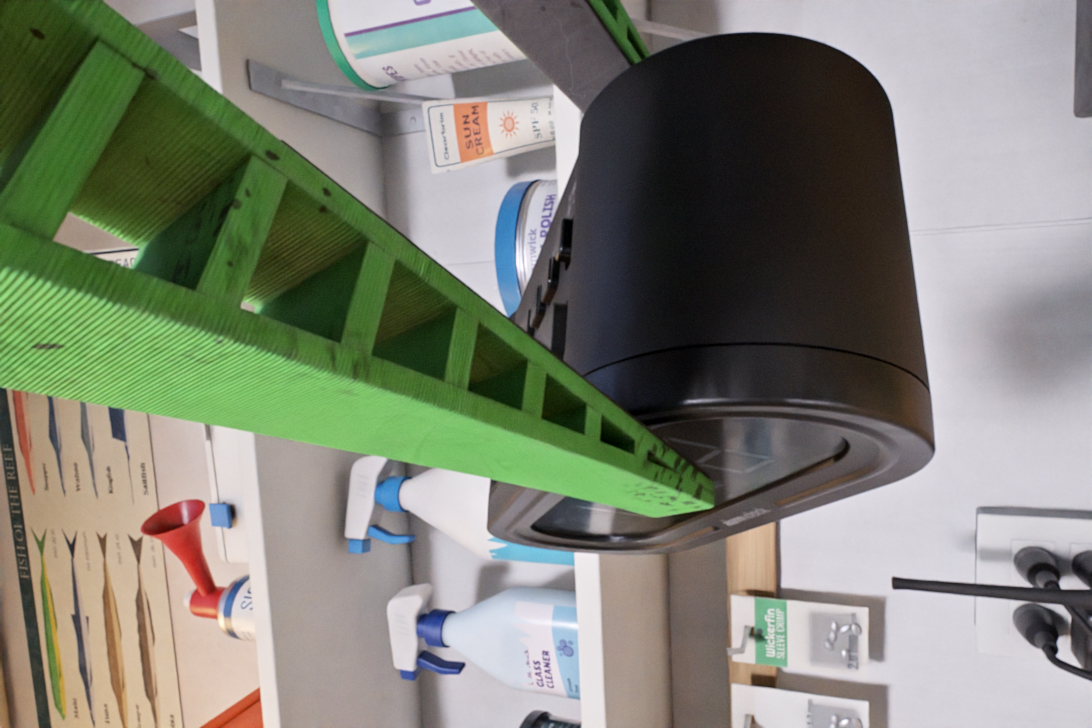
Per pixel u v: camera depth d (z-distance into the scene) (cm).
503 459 8.0
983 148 57.9
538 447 7.6
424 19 54.5
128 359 5.0
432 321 7.0
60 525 102.1
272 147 5.5
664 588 69.3
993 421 59.9
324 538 67.9
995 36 56.7
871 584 64.9
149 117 5.1
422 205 76.3
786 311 9.3
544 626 59.9
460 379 6.7
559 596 61.2
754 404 8.9
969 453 60.8
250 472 60.2
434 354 6.8
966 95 57.9
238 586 73.4
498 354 7.6
